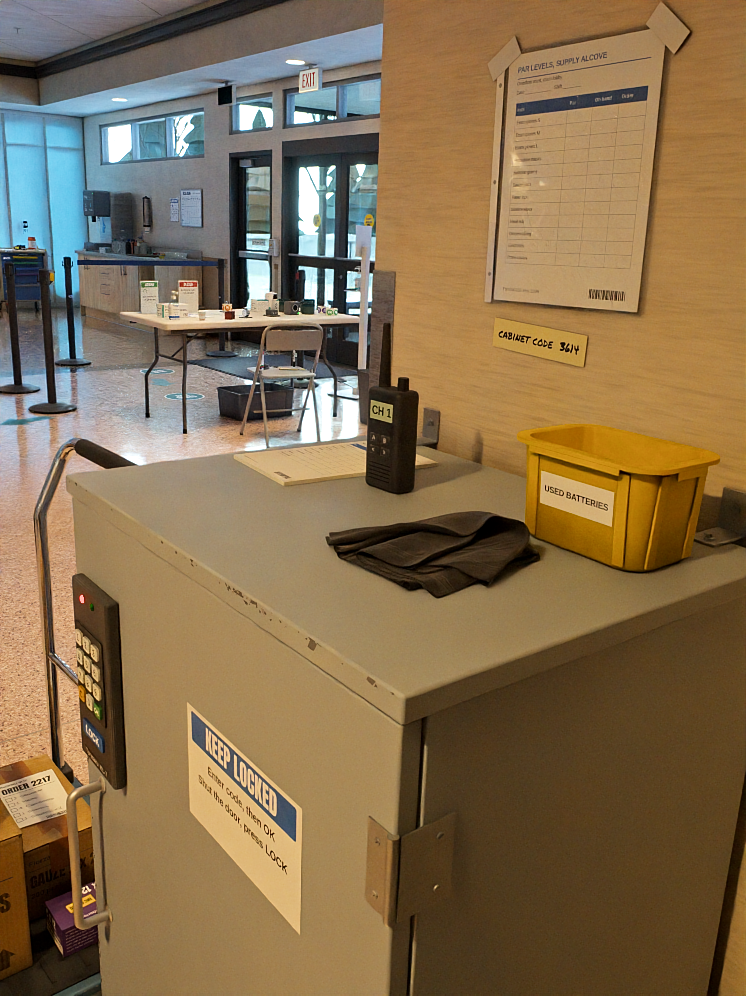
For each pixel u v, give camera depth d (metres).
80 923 1.124
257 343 10.606
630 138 0.945
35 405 6.565
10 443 5.586
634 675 0.740
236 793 0.799
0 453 5.344
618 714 0.740
